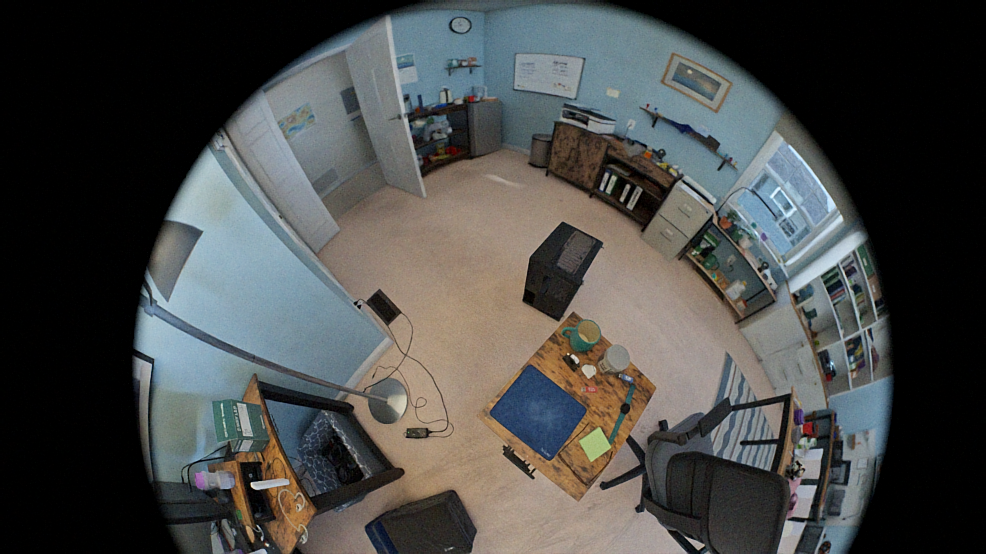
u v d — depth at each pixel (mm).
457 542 780
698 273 1612
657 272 1533
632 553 977
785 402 593
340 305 737
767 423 1242
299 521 324
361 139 1429
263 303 383
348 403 1095
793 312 745
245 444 274
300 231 1094
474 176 1772
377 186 1754
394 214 1574
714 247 1310
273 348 513
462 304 1336
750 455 1153
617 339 1334
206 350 192
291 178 623
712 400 1268
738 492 283
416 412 1158
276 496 327
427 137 1341
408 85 651
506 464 1117
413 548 740
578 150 1316
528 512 1052
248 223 174
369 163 1927
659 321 1399
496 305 1344
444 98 972
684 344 1369
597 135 1048
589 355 670
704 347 1382
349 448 842
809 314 642
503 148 2056
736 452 1161
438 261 1420
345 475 978
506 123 1633
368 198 1680
